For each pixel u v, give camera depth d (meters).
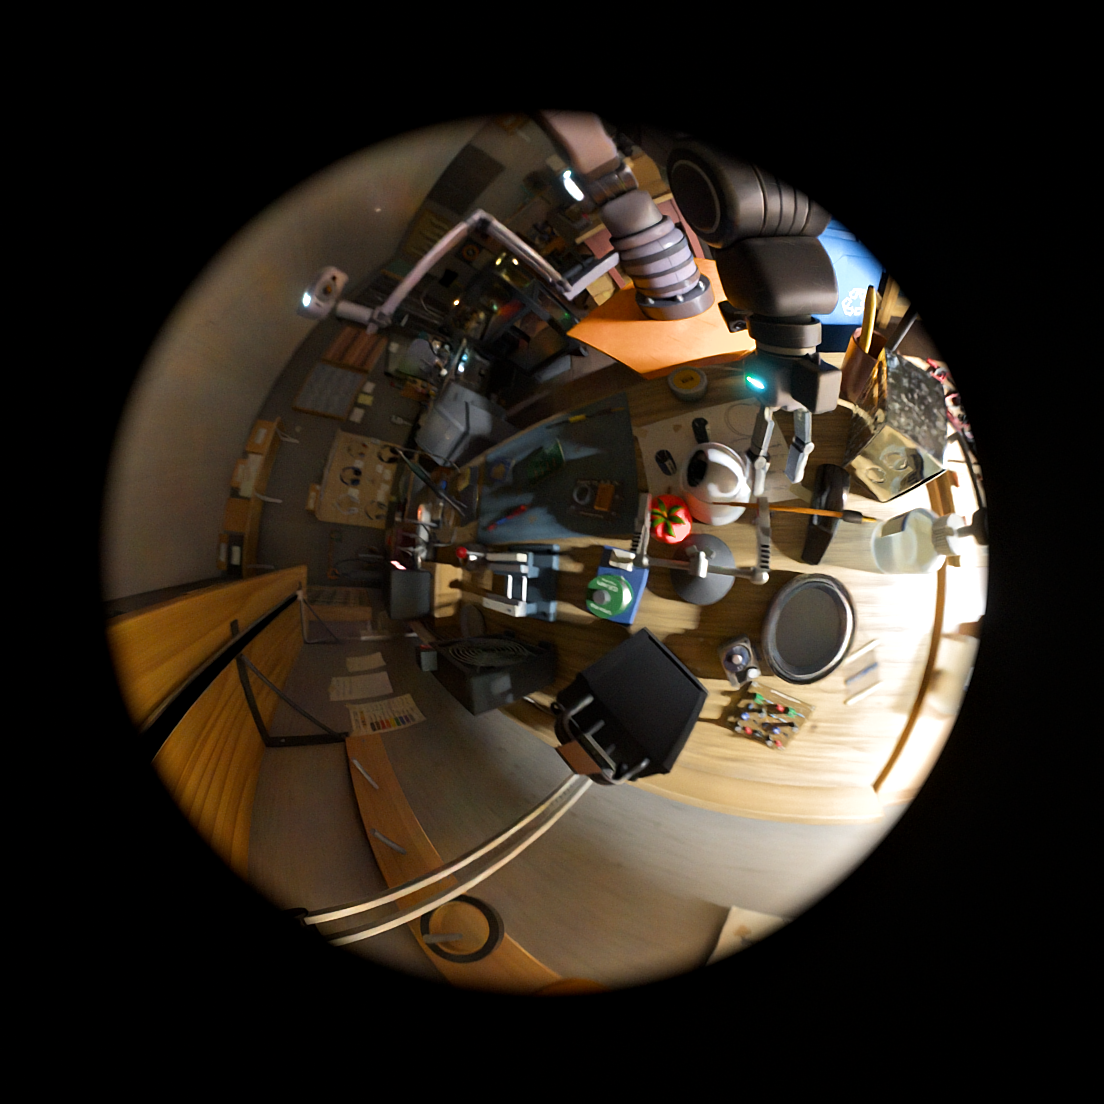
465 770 0.206
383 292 1.031
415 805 0.122
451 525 0.677
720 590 0.191
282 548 0.993
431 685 0.432
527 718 0.330
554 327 1.045
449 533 0.682
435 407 1.058
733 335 0.190
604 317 0.404
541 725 0.311
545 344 1.422
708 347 0.234
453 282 1.604
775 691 0.126
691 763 0.169
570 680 0.329
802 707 0.095
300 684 0.238
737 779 0.115
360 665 0.417
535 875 0.061
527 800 0.166
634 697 0.163
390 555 1.431
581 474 0.348
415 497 1.941
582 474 0.346
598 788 0.184
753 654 0.149
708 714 0.179
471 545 0.489
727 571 0.139
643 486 0.278
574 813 0.144
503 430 1.439
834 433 0.085
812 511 0.084
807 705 0.091
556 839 0.107
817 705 0.082
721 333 0.206
